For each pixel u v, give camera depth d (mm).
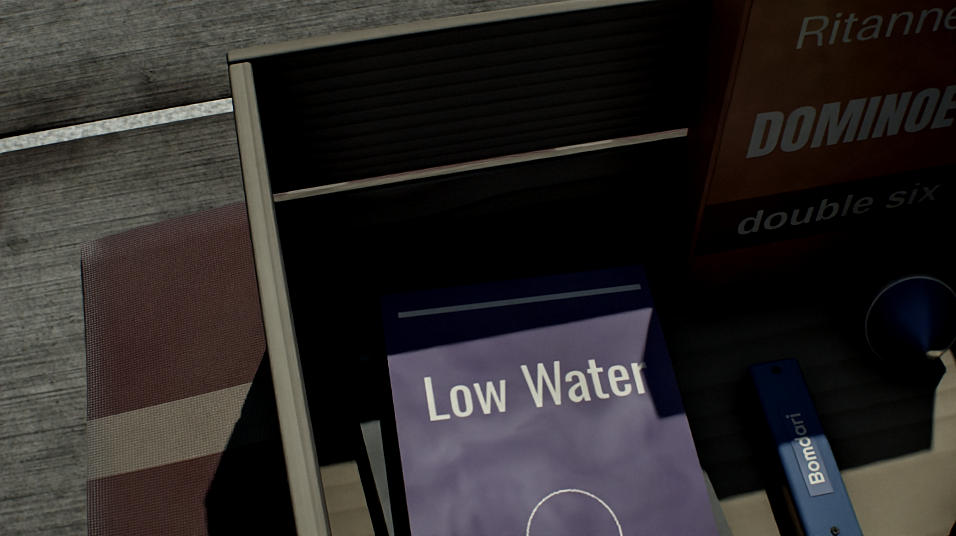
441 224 616
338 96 532
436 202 602
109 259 686
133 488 599
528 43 533
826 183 593
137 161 745
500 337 583
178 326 659
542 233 640
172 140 756
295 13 827
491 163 597
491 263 650
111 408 627
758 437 603
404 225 610
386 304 594
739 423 611
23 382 648
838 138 567
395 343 580
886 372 630
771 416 588
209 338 654
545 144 587
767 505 584
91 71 794
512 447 548
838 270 657
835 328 646
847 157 580
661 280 664
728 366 632
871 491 588
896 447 603
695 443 604
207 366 643
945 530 575
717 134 547
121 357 646
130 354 647
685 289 638
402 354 577
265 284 435
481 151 581
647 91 573
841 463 598
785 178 582
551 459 544
